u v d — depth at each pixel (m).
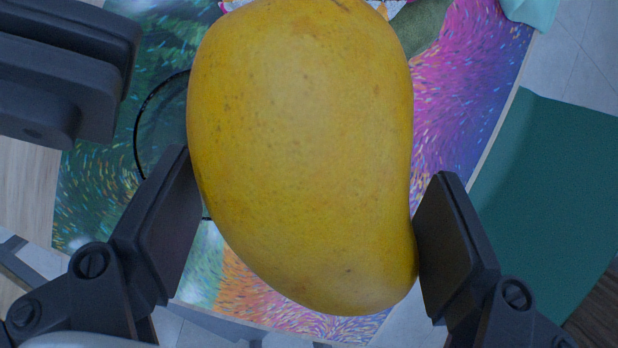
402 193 0.083
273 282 0.088
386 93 0.072
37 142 0.056
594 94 1.170
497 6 0.280
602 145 0.425
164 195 0.073
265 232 0.076
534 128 0.576
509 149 0.621
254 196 0.072
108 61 0.059
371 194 0.075
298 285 0.085
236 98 0.067
